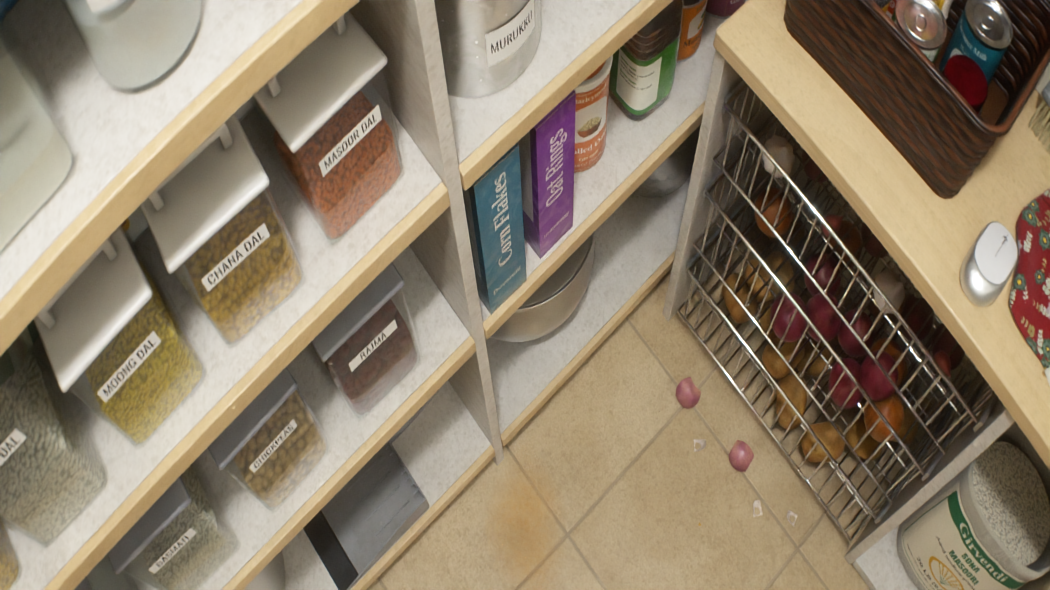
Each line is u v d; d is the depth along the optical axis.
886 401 1.367
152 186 0.601
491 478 1.717
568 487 1.708
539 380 1.674
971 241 1.014
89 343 0.703
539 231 1.223
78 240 0.570
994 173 1.047
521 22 0.913
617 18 1.005
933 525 1.419
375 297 1.042
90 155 0.587
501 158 1.005
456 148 0.952
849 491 1.686
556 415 1.756
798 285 1.836
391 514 1.592
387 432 1.210
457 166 0.928
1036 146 1.061
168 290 0.906
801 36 1.101
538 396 1.664
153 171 0.593
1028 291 0.974
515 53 0.941
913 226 1.022
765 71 1.099
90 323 0.709
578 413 1.756
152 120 0.594
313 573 1.561
